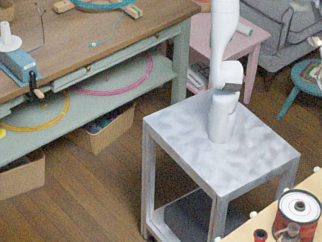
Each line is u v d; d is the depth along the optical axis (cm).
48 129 285.7
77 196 306.4
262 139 234.0
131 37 274.8
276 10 330.3
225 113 221.7
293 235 175.4
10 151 274.7
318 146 336.4
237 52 318.4
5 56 249.6
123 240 287.5
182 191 310.5
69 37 273.7
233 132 236.5
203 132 236.1
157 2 296.6
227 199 216.1
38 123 288.5
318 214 184.9
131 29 279.4
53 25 280.3
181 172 320.0
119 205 302.9
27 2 293.9
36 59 261.4
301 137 341.3
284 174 235.7
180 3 296.5
